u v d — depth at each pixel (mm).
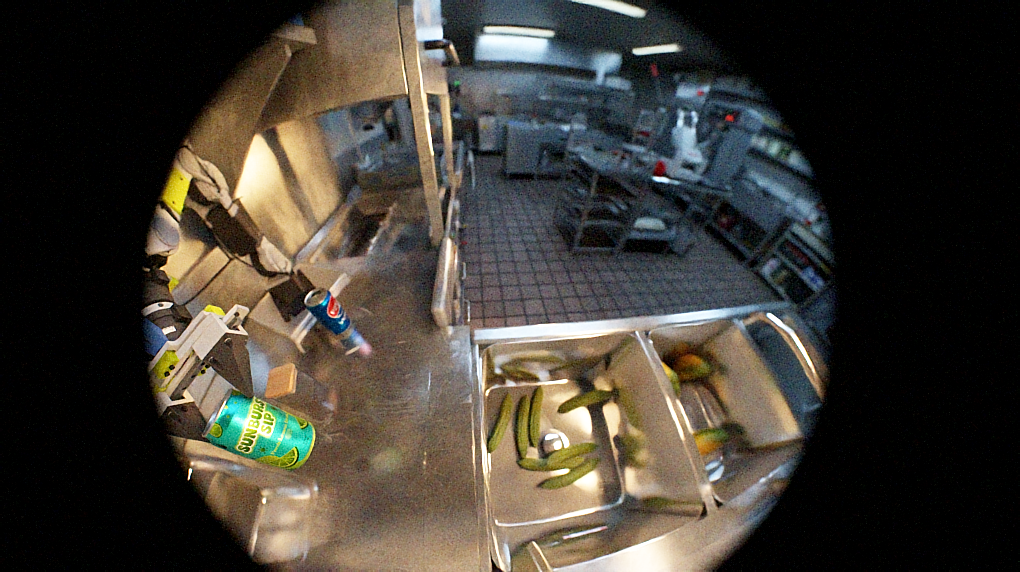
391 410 379
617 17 1516
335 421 355
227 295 441
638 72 3510
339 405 377
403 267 649
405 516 265
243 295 497
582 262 2031
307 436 203
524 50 2748
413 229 983
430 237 725
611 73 2968
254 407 166
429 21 365
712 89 1856
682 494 295
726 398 521
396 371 432
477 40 2597
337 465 305
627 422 511
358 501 271
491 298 1718
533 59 2868
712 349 593
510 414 627
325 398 383
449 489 297
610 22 1694
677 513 277
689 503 270
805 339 456
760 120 933
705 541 203
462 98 4098
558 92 3746
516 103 4248
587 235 2365
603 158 1651
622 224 1853
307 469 291
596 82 2347
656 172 1452
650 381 436
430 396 401
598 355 585
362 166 1174
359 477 297
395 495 285
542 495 492
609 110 4177
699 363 605
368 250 784
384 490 288
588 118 4393
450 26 2283
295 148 654
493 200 2915
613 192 1625
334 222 872
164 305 130
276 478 251
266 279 470
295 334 470
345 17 228
